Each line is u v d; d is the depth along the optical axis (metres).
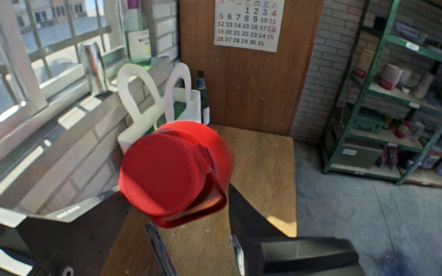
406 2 1.055
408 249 1.133
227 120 1.000
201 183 0.105
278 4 0.621
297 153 1.986
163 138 0.094
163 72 0.743
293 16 0.640
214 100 0.942
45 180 0.304
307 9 0.611
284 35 0.693
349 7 1.231
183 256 0.490
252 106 0.922
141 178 0.093
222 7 0.666
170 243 0.516
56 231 0.059
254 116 0.954
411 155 1.594
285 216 0.610
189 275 0.450
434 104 1.196
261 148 0.867
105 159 0.500
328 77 1.640
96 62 0.382
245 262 0.069
